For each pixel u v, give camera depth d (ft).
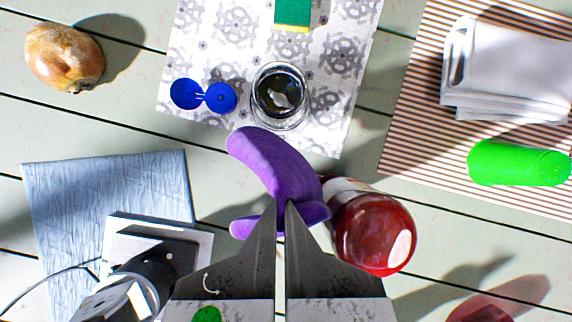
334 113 1.369
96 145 1.358
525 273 1.490
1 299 1.430
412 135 1.386
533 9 1.336
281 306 1.474
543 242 1.473
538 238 1.470
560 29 1.349
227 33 1.315
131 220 1.367
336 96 1.360
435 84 1.362
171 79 1.331
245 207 1.411
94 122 1.346
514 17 1.338
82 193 1.376
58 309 1.437
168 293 1.250
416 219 1.441
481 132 1.394
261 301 0.282
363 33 1.332
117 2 1.292
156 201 1.390
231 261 0.332
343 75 1.350
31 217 1.382
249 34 1.319
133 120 1.352
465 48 1.115
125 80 1.331
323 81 1.351
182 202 1.394
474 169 1.364
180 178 1.380
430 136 1.389
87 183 1.371
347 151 1.395
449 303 1.497
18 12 1.310
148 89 1.338
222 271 0.317
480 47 1.134
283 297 1.469
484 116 1.270
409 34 1.343
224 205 1.407
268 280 0.308
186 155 1.375
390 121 1.385
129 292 1.106
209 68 1.330
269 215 0.418
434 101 1.371
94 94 1.334
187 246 1.338
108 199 1.382
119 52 1.316
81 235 1.398
